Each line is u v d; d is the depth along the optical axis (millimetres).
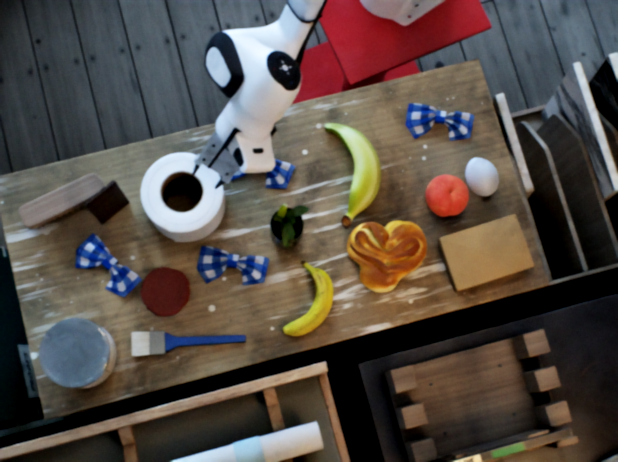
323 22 2033
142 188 1775
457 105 1938
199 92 2862
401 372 1739
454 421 1807
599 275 2276
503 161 1919
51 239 1857
